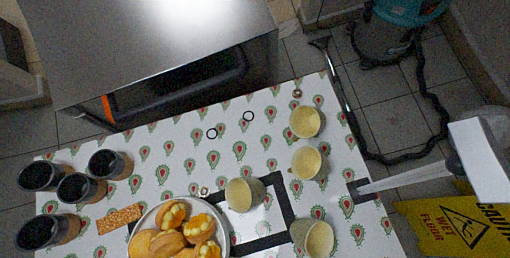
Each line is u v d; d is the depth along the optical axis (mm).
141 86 865
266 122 822
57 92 846
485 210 1066
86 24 903
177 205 673
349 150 780
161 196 787
